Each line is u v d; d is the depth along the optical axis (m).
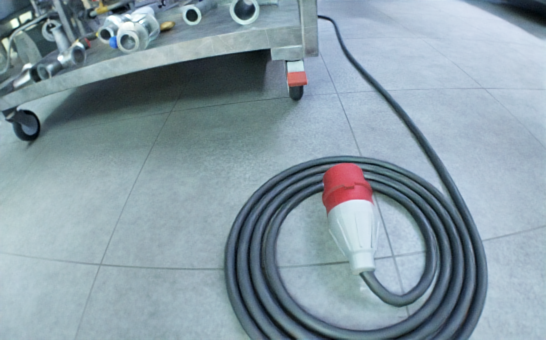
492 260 0.262
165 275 0.309
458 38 0.833
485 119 0.461
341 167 0.330
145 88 0.754
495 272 0.250
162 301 0.284
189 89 0.694
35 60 1.493
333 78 0.640
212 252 0.329
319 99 0.571
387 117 0.497
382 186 0.358
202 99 0.638
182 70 0.815
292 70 0.441
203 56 0.445
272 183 0.391
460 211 0.314
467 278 0.245
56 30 0.656
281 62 0.751
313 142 0.466
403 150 0.424
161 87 0.737
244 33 0.418
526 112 0.465
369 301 0.260
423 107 0.511
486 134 0.428
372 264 0.254
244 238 0.325
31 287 0.297
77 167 0.504
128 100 0.710
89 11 1.119
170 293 0.291
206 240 0.343
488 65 0.650
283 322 0.245
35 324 0.255
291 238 0.332
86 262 0.329
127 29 0.475
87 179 0.469
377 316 0.246
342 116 0.514
